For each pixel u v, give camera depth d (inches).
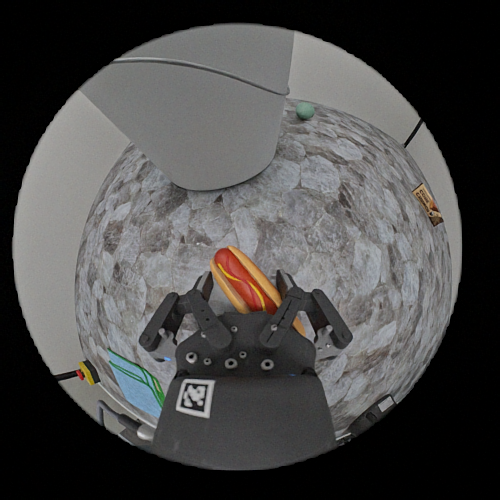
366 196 6.48
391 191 6.17
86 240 9.78
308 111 8.09
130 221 8.60
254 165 6.38
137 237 8.03
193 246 7.18
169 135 3.32
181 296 4.27
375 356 3.51
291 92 11.27
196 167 5.39
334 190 6.92
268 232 6.81
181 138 3.58
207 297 4.94
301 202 7.00
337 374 3.95
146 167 10.39
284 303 3.29
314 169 7.52
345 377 3.69
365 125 9.51
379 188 6.45
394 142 8.08
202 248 7.07
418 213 4.92
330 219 6.50
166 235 7.64
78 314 7.43
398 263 4.86
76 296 8.12
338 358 4.35
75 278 8.85
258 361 1.98
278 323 2.66
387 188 6.31
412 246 4.67
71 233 8.46
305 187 7.22
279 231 6.74
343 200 6.67
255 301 4.89
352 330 4.69
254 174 7.19
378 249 5.50
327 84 6.84
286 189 7.33
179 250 7.24
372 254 5.53
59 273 6.19
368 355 3.76
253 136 4.40
